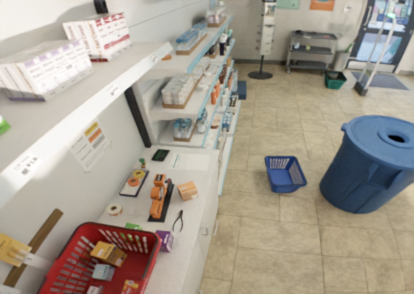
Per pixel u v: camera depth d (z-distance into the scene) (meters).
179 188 1.057
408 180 1.398
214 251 1.709
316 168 2.371
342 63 4.313
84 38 0.634
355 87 3.828
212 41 1.522
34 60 0.436
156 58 0.761
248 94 3.762
